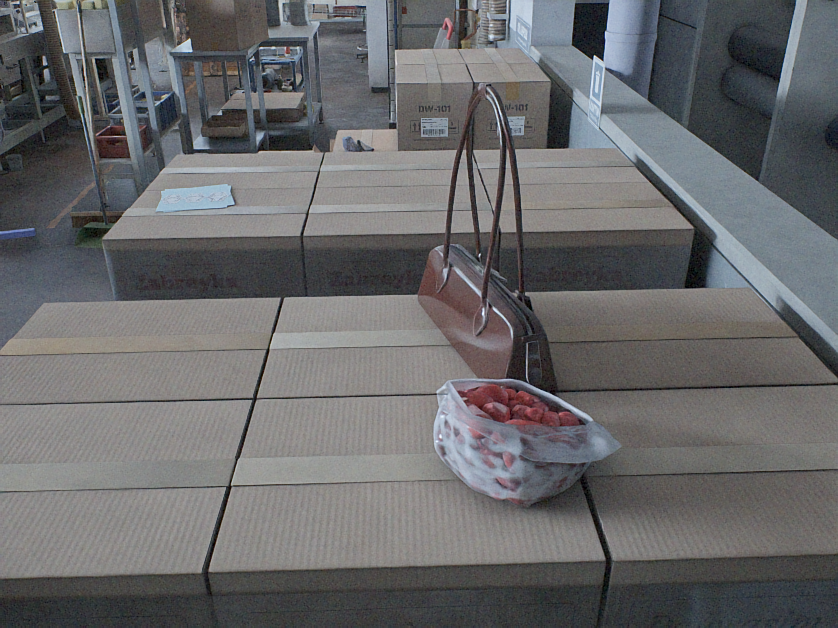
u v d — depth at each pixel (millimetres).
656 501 830
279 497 840
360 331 1170
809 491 843
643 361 1088
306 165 1947
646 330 1167
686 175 1839
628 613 793
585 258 1569
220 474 873
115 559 761
